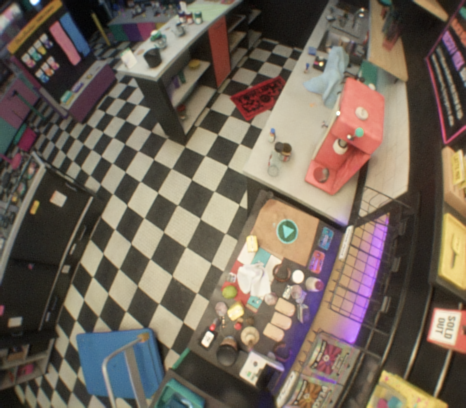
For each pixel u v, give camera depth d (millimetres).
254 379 652
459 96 255
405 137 520
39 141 2590
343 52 1011
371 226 616
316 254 828
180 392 475
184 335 1558
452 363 135
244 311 799
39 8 1171
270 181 951
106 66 2394
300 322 763
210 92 2264
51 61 1661
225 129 2180
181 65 1878
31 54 1346
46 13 1276
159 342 1543
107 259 1817
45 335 1379
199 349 756
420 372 176
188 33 1467
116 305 1664
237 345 754
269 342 748
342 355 337
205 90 2283
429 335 159
